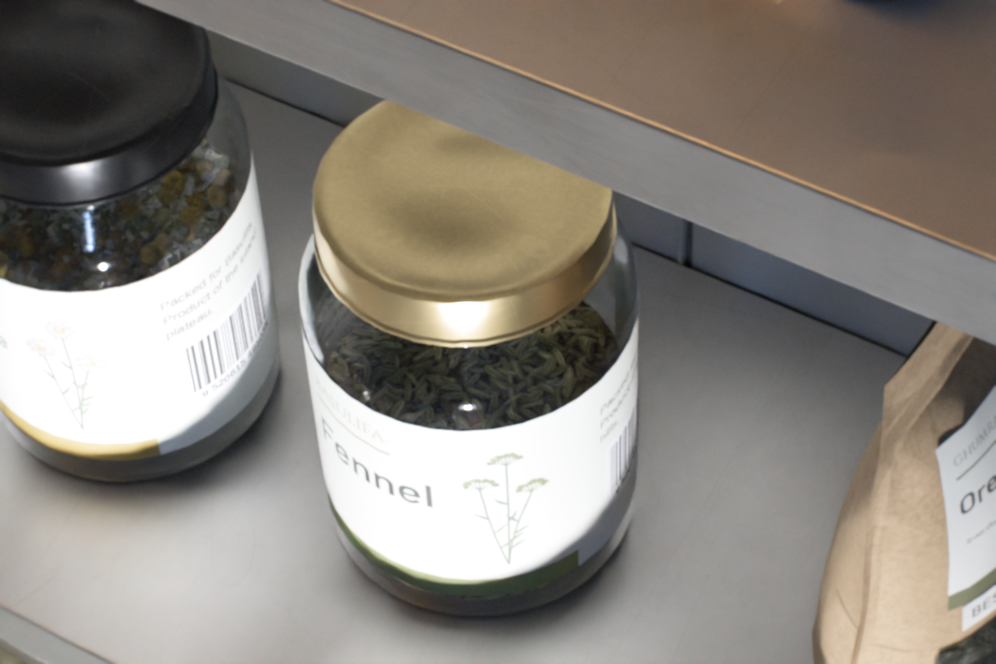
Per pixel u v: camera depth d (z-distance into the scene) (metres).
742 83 0.477
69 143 0.723
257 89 0.929
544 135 0.489
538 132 0.490
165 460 0.828
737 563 0.795
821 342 0.847
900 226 0.455
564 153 0.490
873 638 0.705
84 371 0.775
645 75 0.479
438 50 0.488
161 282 0.753
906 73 0.477
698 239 0.859
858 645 0.703
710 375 0.840
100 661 0.784
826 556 0.796
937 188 0.459
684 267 0.869
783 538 0.800
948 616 0.703
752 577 0.792
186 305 0.766
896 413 0.626
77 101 0.732
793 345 0.846
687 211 0.483
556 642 0.780
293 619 0.789
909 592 0.688
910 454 0.649
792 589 0.789
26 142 0.724
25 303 0.756
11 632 0.805
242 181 0.900
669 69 0.480
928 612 0.698
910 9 0.487
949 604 0.698
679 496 0.812
